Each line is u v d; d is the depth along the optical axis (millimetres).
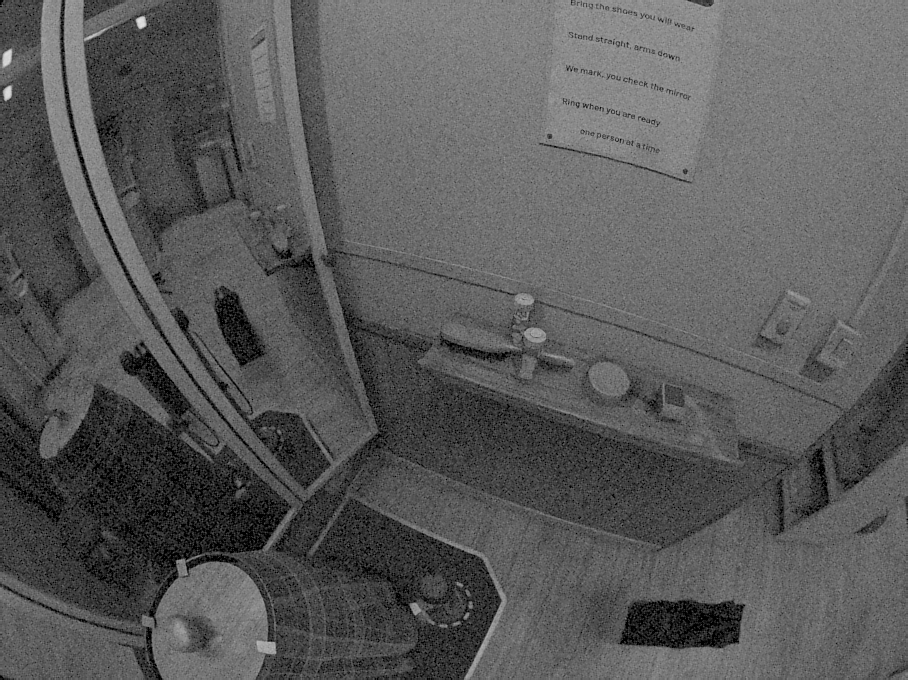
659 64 286
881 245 226
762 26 172
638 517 1000
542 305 627
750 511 1202
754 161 303
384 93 463
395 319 831
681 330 523
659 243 453
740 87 250
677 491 818
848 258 282
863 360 336
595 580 1106
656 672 759
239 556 328
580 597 1060
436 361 627
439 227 606
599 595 1057
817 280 337
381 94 466
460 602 970
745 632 763
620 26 273
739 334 471
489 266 619
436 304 740
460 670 797
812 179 262
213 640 234
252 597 293
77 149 213
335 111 515
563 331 645
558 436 866
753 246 375
